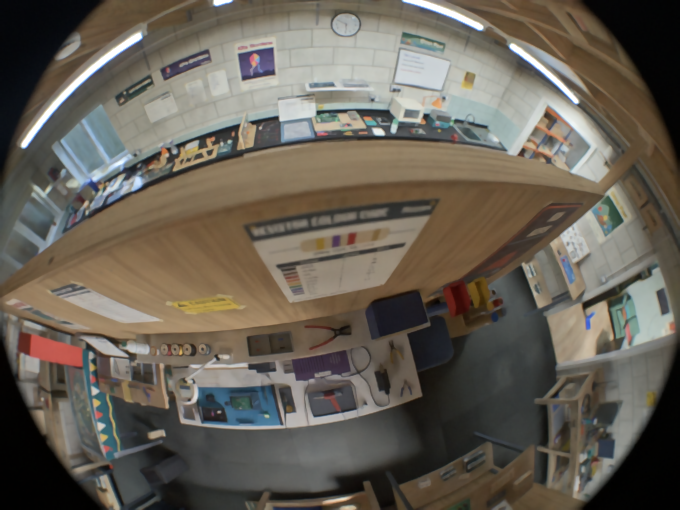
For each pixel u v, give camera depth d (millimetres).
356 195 274
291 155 277
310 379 1135
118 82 770
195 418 884
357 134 2017
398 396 1103
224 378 1074
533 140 2649
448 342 1547
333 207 285
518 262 1204
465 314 1794
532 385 1664
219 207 231
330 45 1419
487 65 1558
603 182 474
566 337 1936
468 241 522
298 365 1062
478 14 581
